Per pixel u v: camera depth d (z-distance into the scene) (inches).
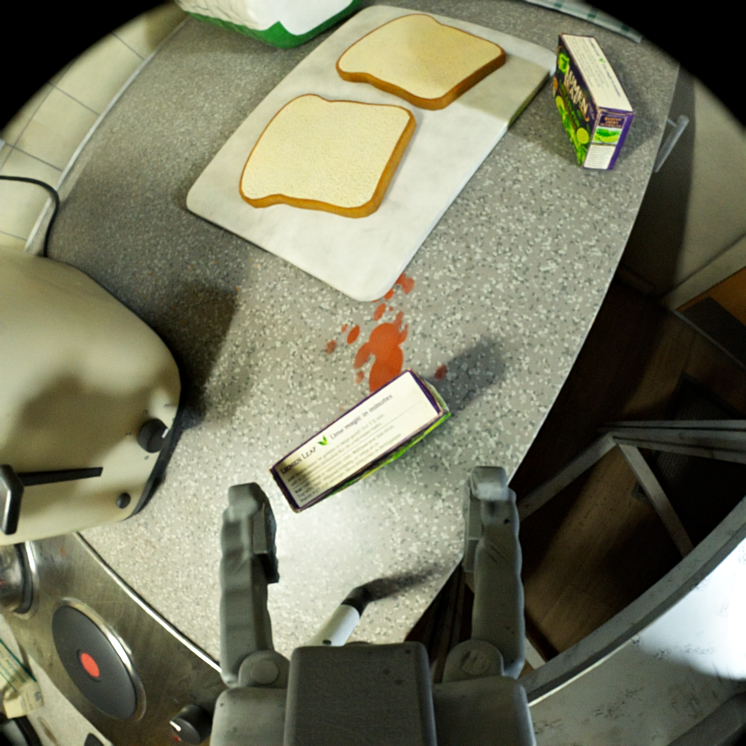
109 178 13.14
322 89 10.46
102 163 13.34
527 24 9.13
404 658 3.40
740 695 8.91
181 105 12.32
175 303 12.08
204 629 12.10
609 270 9.24
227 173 11.20
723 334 34.85
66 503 8.70
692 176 19.08
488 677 4.00
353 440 7.85
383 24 9.41
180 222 12.09
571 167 9.30
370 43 9.54
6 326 5.90
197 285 11.86
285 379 11.22
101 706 13.25
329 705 3.04
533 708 11.14
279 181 10.22
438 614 26.87
